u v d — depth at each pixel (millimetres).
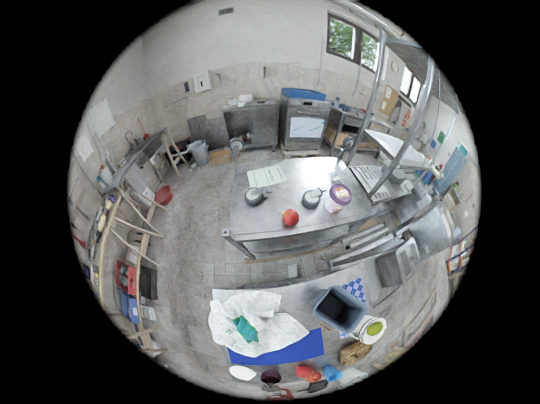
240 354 176
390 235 1014
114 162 582
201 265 929
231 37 682
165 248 970
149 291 547
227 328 251
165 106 1256
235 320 278
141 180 771
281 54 1050
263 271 943
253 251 711
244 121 1933
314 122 1421
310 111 1291
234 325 269
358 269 420
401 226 1100
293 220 465
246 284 818
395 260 616
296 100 1168
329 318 243
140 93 671
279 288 402
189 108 1486
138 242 693
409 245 636
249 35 710
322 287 393
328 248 1054
